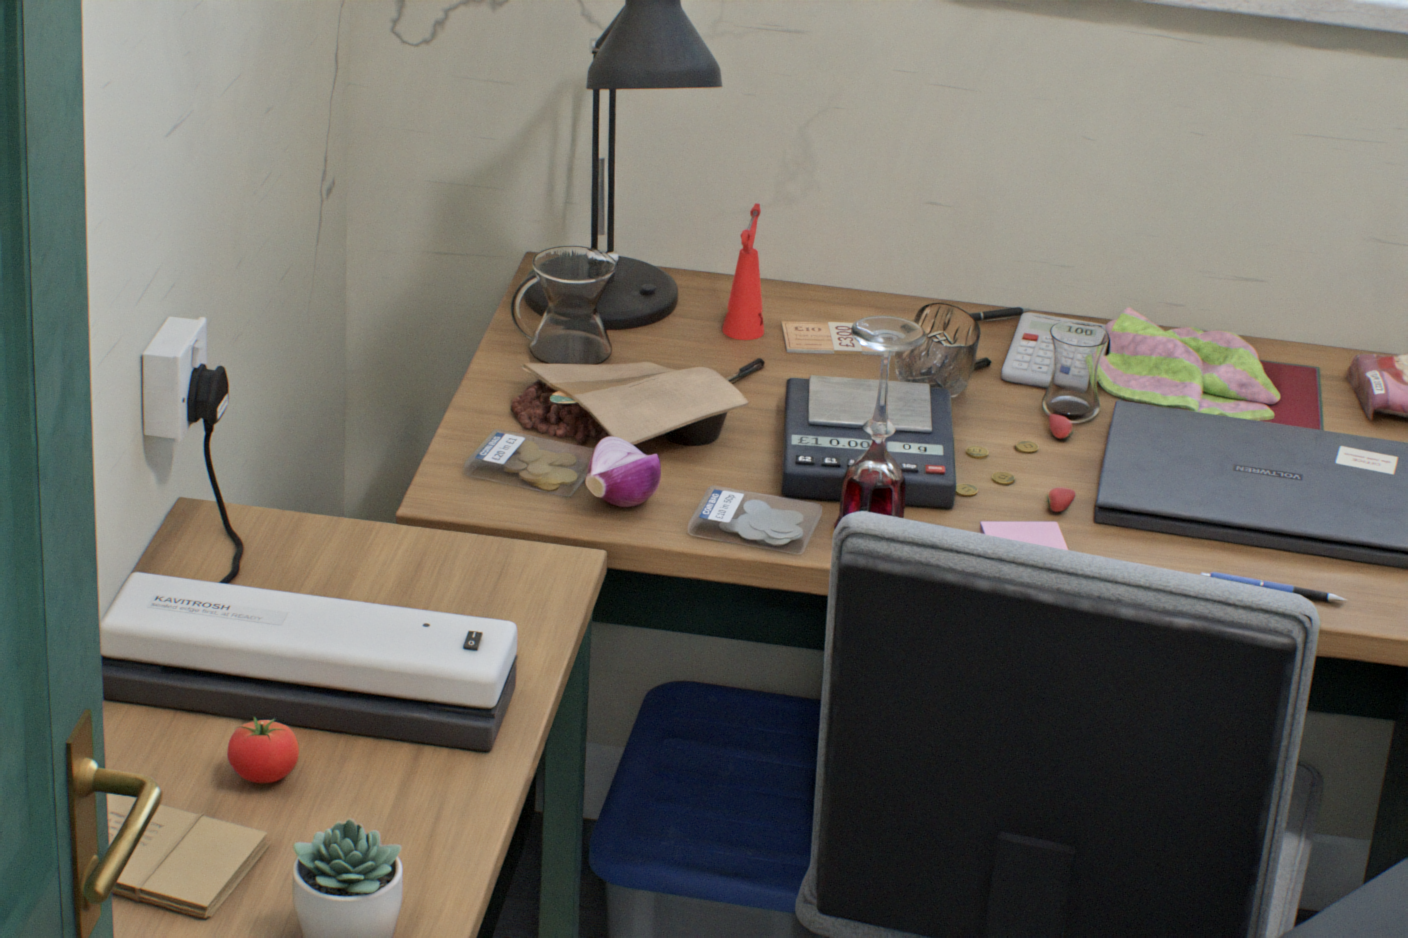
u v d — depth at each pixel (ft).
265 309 10.703
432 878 8.119
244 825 8.270
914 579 8.853
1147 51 11.052
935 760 9.153
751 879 11.042
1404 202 11.167
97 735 6.920
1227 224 11.301
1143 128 11.183
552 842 10.056
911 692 9.054
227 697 8.694
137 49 8.843
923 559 8.907
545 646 9.184
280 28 10.426
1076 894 9.259
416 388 12.055
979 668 8.944
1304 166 11.160
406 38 11.416
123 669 8.739
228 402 9.517
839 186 11.446
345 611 8.845
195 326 9.425
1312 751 12.228
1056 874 9.185
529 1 11.288
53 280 6.236
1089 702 8.897
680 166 11.496
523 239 11.713
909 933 9.717
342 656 8.641
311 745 8.634
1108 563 8.807
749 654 12.379
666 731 11.887
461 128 11.546
